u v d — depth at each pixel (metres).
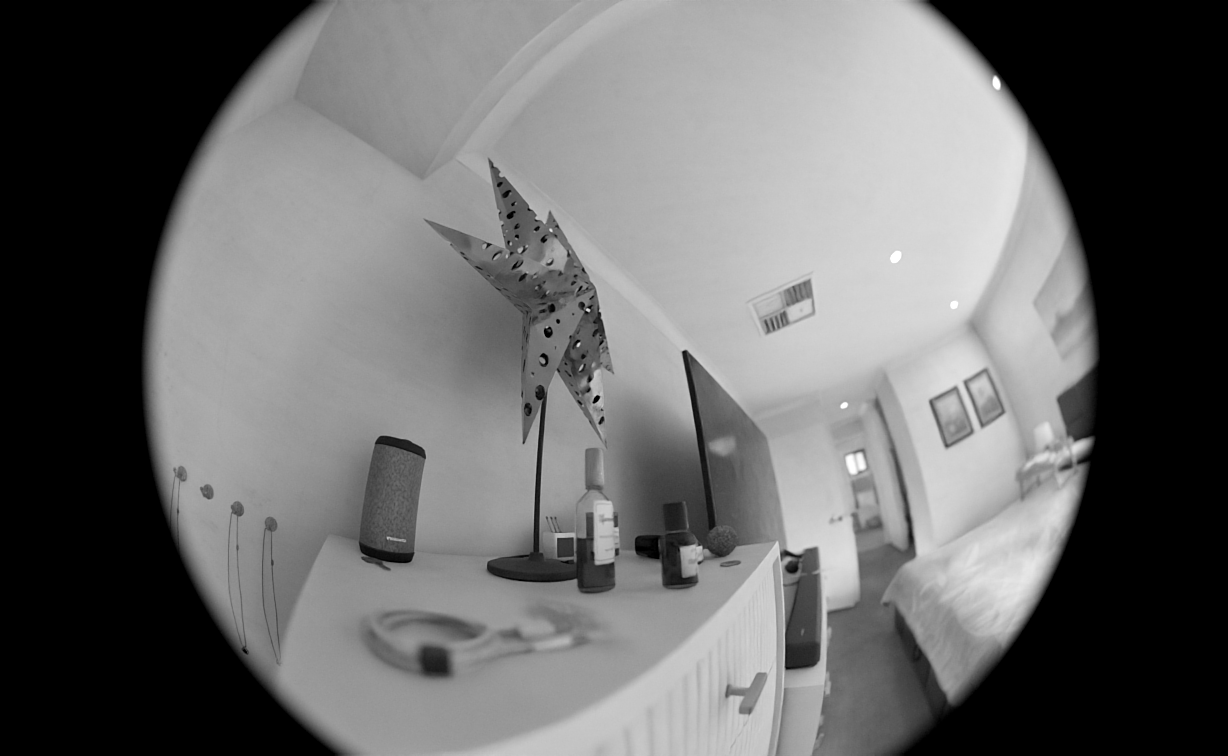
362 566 0.139
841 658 0.724
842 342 1.797
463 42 0.238
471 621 0.097
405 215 0.465
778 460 2.574
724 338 1.731
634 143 0.735
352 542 0.201
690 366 0.768
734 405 1.109
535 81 0.504
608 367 0.795
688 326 1.617
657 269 1.241
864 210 0.837
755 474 1.050
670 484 1.015
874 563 2.039
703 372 0.861
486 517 0.429
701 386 0.786
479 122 0.553
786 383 2.380
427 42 0.202
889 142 0.510
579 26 0.337
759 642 0.211
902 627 0.547
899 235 0.893
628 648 0.099
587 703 0.050
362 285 0.358
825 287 1.303
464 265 0.589
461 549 0.362
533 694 0.052
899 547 2.024
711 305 1.461
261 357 0.171
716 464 0.665
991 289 0.909
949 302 1.246
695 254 1.164
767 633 0.246
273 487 0.145
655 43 0.423
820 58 0.341
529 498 0.523
